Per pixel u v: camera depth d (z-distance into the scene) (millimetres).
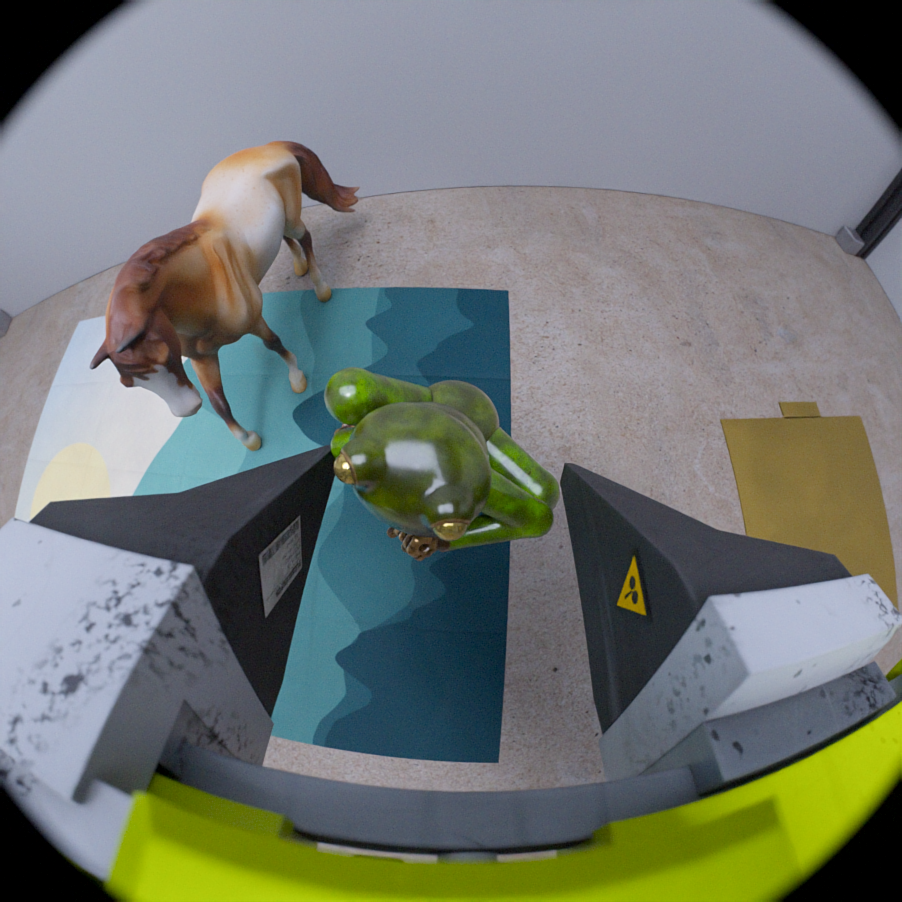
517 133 263
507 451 103
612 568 65
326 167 277
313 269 245
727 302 272
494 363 251
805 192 274
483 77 213
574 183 313
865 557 197
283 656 63
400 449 66
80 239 260
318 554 213
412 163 286
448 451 67
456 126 255
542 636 197
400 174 296
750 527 211
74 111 143
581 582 79
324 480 88
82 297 298
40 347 280
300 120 230
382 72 203
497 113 244
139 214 264
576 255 285
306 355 256
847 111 159
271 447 235
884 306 288
